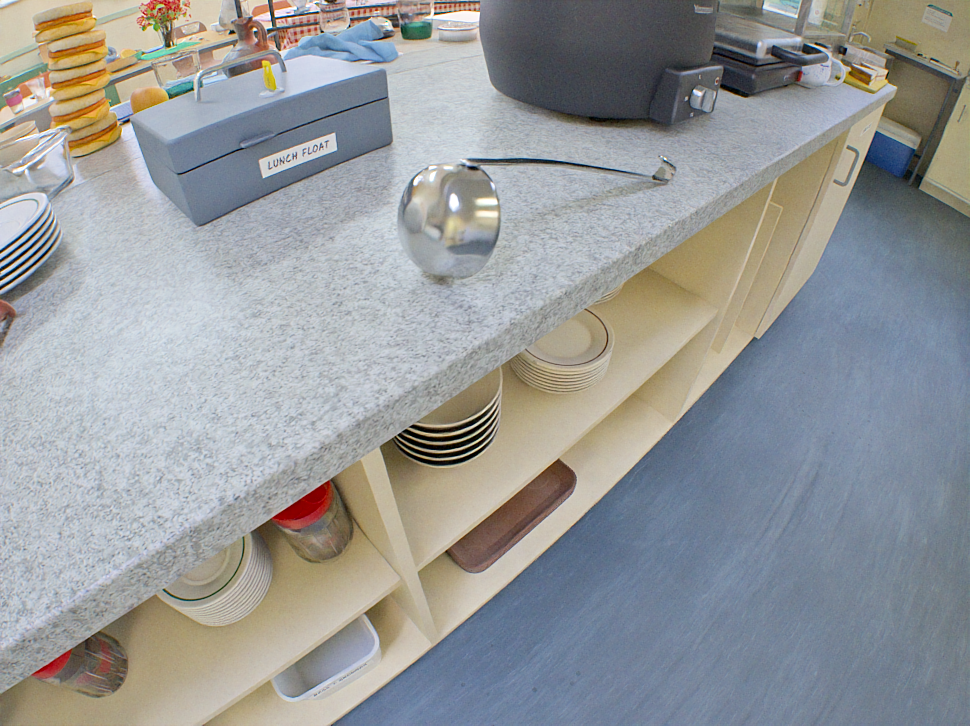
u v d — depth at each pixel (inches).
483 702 35.01
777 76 29.95
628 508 47.07
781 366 60.07
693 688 34.82
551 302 13.87
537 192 18.11
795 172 43.18
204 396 11.33
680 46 19.49
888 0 95.92
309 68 19.98
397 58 34.60
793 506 46.09
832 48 42.74
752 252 45.57
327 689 28.59
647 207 17.50
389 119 20.66
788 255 48.46
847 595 38.79
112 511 9.05
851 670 33.77
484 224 12.34
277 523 20.38
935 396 55.73
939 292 73.29
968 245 87.71
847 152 40.91
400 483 27.37
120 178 21.31
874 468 48.52
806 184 42.89
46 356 12.36
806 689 33.36
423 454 25.97
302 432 10.63
